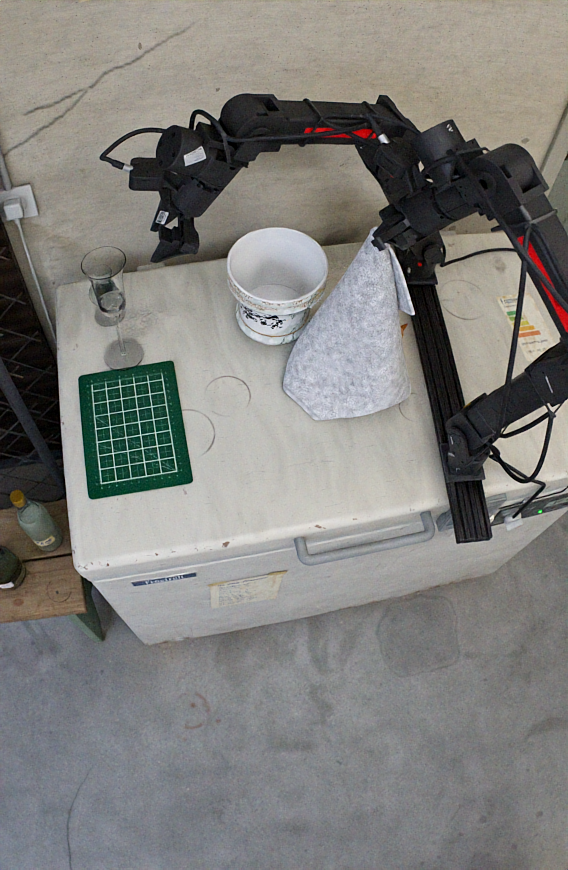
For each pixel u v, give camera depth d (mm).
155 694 1734
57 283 1418
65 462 1106
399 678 1794
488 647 1844
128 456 1111
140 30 918
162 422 1144
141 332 1229
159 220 984
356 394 1138
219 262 1317
